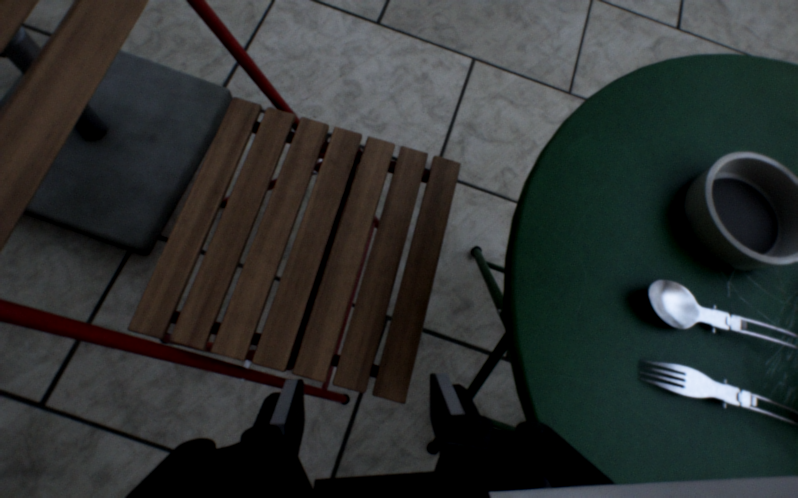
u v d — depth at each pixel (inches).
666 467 13.90
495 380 41.83
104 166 40.92
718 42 59.46
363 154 26.83
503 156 49.55
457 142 49.35
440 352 42.00
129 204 40.13
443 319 43.01
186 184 43.09
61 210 39.19
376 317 23.89
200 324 22.64
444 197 26.63
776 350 15.63
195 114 43.71
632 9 59.24
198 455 5.21
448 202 26.56
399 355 23.43
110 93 43.24
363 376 22.87
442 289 43.92
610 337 14.99
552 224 16.04
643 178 17.17
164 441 36.84
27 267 39.66
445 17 54.68
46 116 15.37
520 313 14.85
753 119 18.83
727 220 16.66
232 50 23.52
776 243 16.65
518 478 5.59
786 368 15.47
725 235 15.24
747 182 17.36
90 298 39.53
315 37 51.27
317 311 23.59
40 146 15.29
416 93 50.65
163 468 4.98
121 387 37.66
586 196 16.59
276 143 26.31
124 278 40.41
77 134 41.54
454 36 53.95
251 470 4.72
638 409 14.36
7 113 14.38
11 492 34.44
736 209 16.87
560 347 14.66
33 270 39.65
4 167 14.43
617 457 13.80
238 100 26.87
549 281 15.34
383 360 23.25
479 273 44.93
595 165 17.07
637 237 16.33
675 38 58.56
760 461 14.34
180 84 44.51
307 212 25.23
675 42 58.34
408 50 52.38
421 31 53.54
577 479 4.77
